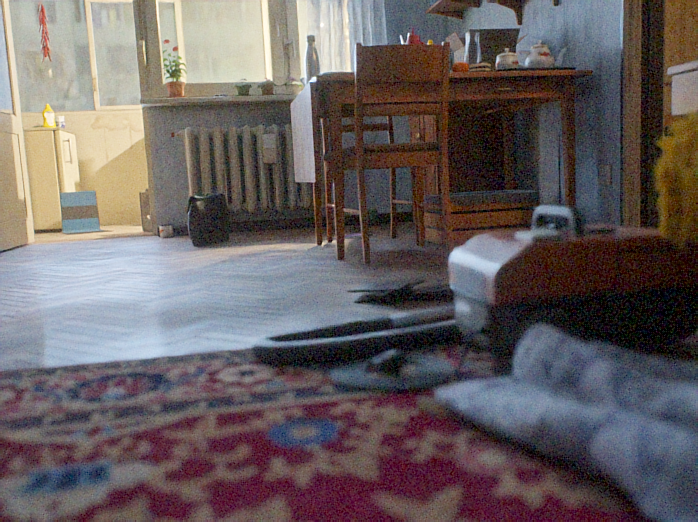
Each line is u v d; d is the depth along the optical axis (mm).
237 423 958
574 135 2942
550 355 948
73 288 2370
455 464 790
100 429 961
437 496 715
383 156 2668
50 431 963
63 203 5357
